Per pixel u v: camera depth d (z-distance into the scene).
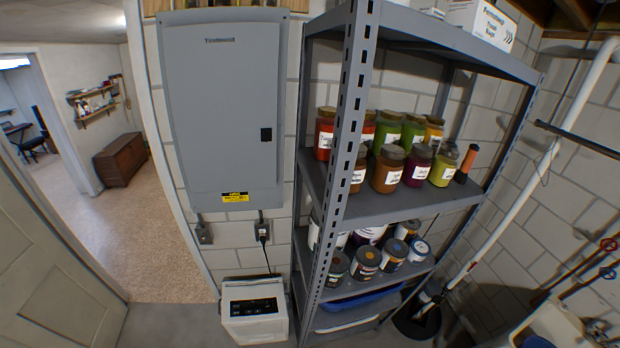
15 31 0.790
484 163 1.122
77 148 1.907
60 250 0.726
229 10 0.425
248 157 0.641
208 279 1.109
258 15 0.449
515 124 0.470
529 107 0.405
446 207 0.546
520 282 0.881
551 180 0.747
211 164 0.624
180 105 0.504
